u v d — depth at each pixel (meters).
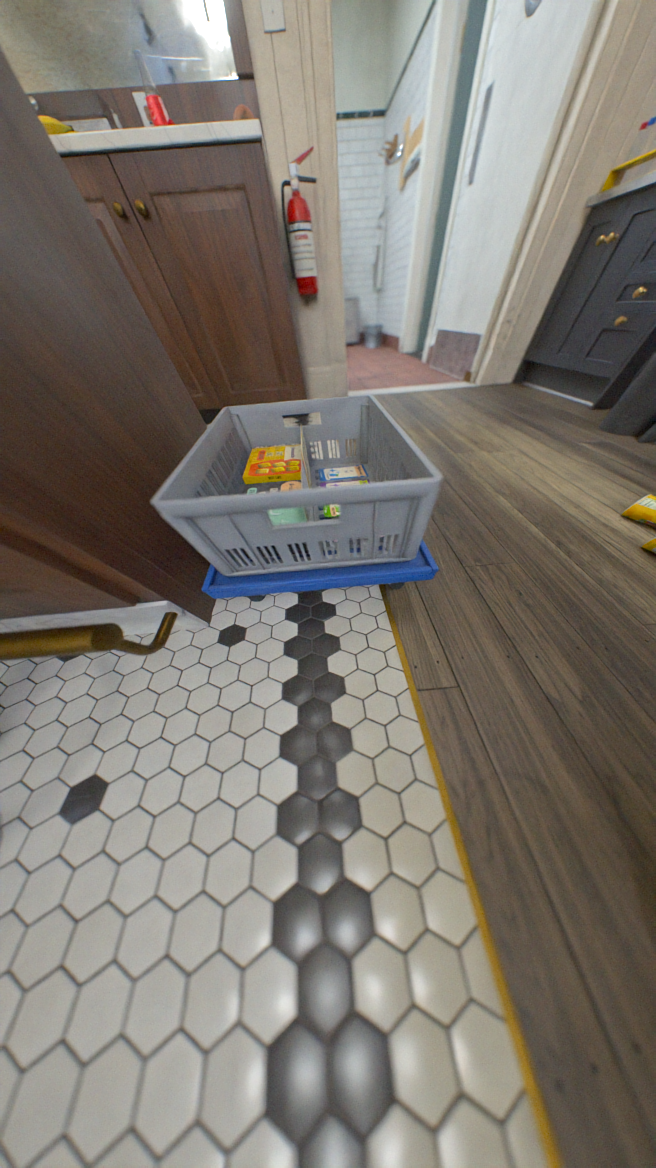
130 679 0.452
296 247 1.146
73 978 0.248
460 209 1.742
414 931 0.255
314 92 0.902
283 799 0.330
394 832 0.304
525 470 0.902
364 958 0.246
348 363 2.826
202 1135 0.197
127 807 0.333
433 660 0.445
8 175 0.269
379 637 0.482
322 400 0.570
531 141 1.117
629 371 1.152
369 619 0.511
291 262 1.198
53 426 0.275
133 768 0.362
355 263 3.505
